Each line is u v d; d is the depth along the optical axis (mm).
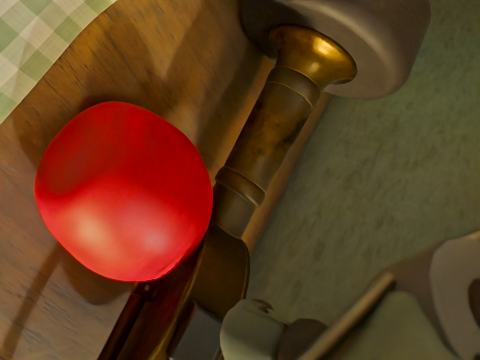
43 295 164
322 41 206
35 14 160
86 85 178
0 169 151
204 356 133
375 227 254
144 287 163
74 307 174
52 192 134
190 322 135
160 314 147
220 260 156
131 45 196
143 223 134
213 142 239
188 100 224
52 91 166
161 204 138
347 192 280
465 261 53
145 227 135
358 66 212
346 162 299
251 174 185
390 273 59
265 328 83
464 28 360
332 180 292
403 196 263
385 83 211
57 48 166
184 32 222
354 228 259
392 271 59
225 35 247
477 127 281
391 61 195
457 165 265
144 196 135
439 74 330
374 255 242
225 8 247
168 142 150
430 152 280
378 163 288
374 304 53
